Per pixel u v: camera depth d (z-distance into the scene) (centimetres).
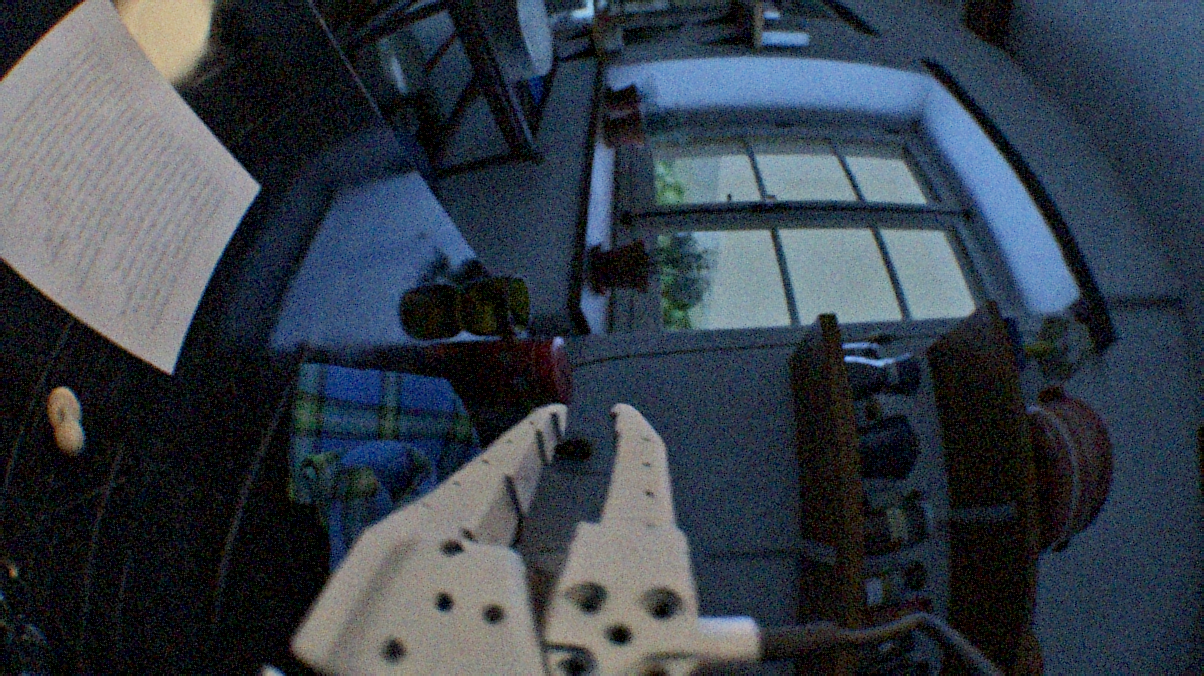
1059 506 24.5
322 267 27.5
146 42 7.6
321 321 27.4
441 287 46.2
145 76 8.6
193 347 15.6
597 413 71.9
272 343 22.3
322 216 27.2
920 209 101.1
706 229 118.7
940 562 45.3
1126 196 51.9
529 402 56.2
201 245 16.0
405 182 38.5
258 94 18.4
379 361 34.6
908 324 65.5
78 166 5.9
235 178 18.0
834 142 125.8
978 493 41.5
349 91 28.1
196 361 15.8
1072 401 32.5
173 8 8.3
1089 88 56.4
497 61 63.4
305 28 20.8
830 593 38.9
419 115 98.4
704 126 140.0
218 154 16.2
